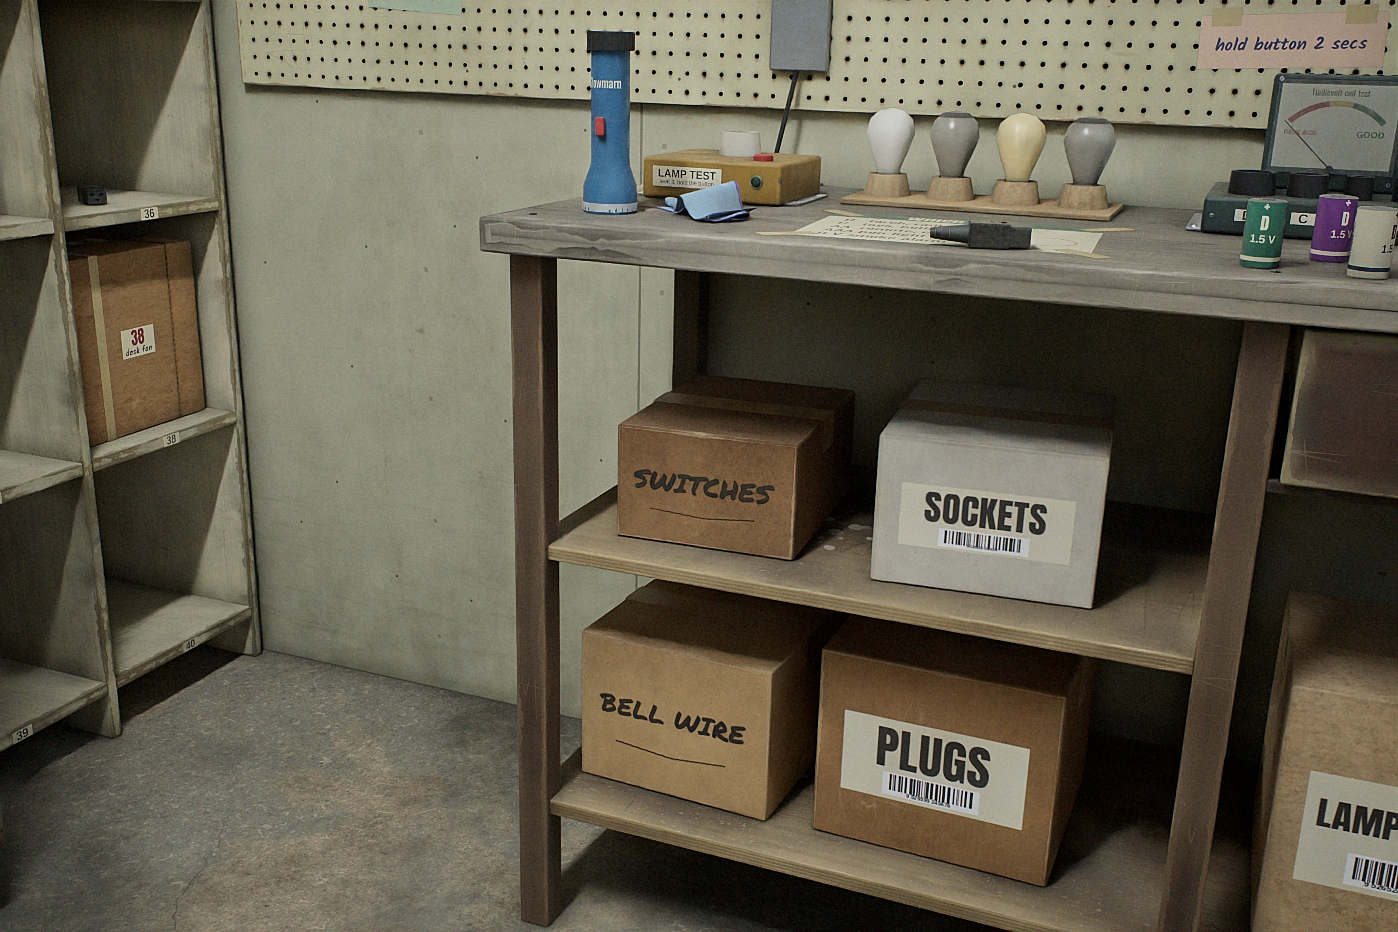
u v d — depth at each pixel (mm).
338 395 2316
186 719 2278
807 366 1982
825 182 1899
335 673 2451
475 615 2331
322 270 2259
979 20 1750
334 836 1959
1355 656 1472
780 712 1673
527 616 1648
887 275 1337
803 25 1823
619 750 1753
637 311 2062
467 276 2158
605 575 2210
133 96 2268
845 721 1614
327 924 1767
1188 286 1235
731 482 1587
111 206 2114
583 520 1708
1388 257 1218
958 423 1538
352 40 2104
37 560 2164
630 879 1875
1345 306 1191
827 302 1944
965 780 1573
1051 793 1535
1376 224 1208
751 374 2019
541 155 2052
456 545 2307
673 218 1518
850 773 1630
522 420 1576
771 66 1854
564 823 2004
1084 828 1692
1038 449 1447
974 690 1539
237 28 2195
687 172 1673
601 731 1758
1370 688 1399
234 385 2354
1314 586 1797
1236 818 1724
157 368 2254
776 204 1643
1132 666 1919
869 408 1963
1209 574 1327
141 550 2542
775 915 1807
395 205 2173
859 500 1809
